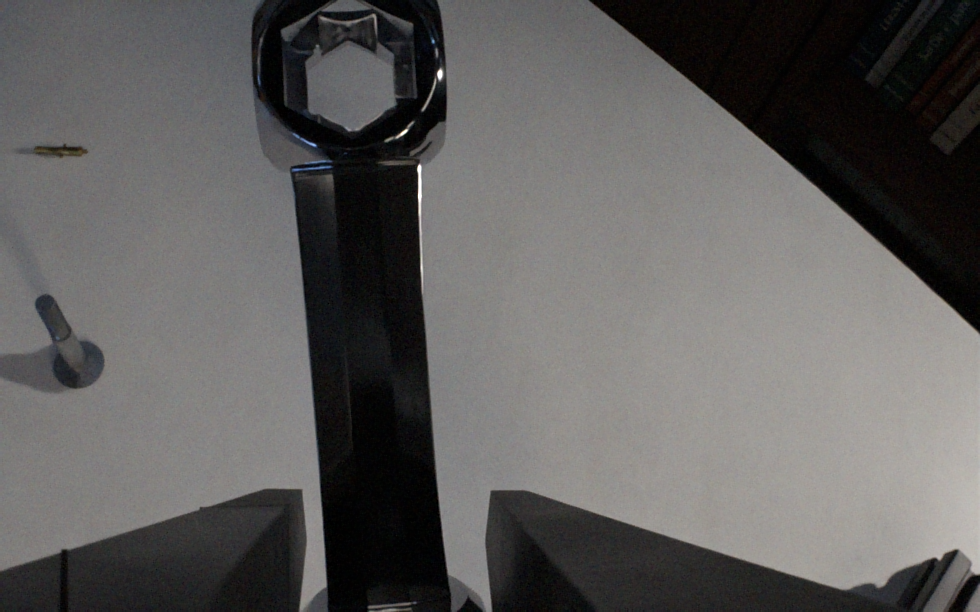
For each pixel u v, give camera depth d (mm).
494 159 490
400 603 111
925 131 1011
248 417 388
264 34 97
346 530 110
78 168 438
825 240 507
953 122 965
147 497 361
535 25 554
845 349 469
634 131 522
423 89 101
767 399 443
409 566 111
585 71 540
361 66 508
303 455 384
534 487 397
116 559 65
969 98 932
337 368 109
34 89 458
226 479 372
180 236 429
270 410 392
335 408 109
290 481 377
